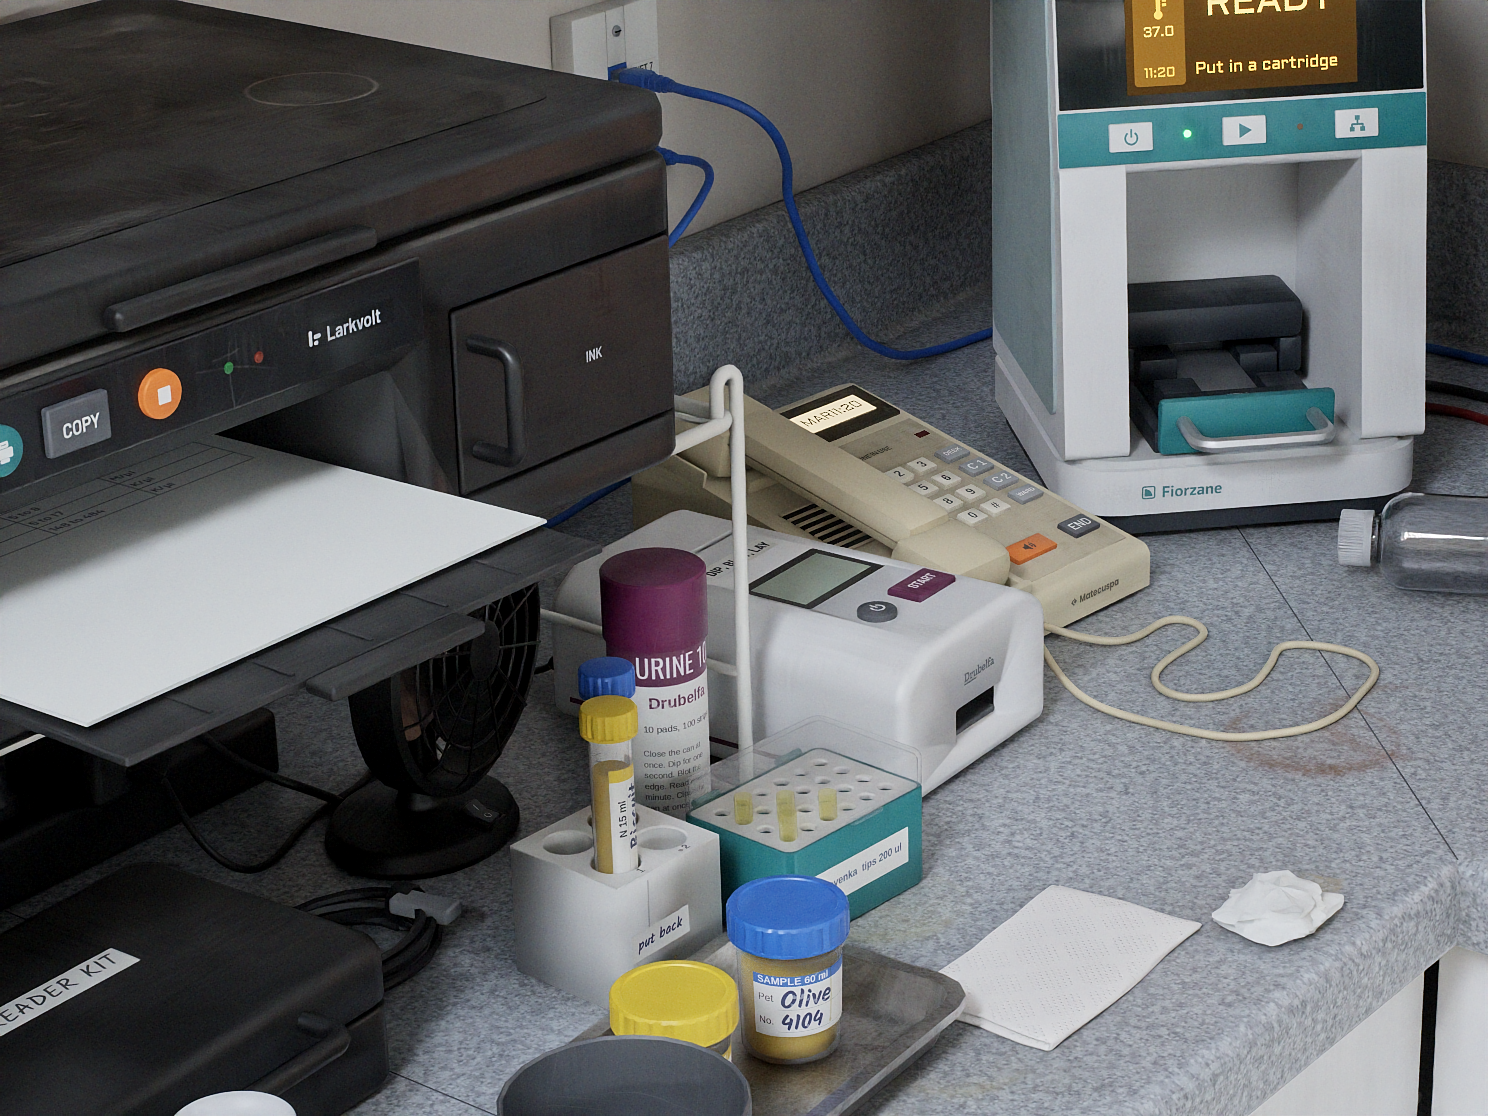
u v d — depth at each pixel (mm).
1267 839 1487
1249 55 1743
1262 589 1740
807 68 2041
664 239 1358
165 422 1174
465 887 1467
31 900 1468
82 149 1286
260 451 1297
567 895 1364
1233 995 1365
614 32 1870
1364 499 1811
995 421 1976
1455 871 1463
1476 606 1712
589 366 1340
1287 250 1894
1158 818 1509
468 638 1140
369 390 1265
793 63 2029
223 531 1219
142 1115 1204
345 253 1215
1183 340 1852
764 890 1321
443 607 1156
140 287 1155
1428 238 2082
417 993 1385
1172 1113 1301
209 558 1195
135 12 1494
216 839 1516
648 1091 1187
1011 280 1878
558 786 1555
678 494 1742
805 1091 1302
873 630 1521
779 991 1304
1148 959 1385
